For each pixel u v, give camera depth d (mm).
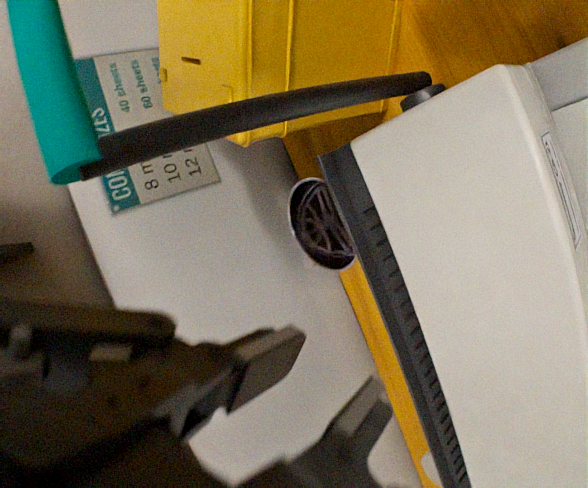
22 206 351
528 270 223
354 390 534
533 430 253
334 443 83
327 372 513
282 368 131
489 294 252
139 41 441
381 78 247
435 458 341
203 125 175
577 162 231
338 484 71
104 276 377
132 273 394
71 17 391
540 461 253
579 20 215
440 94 230
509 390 262
